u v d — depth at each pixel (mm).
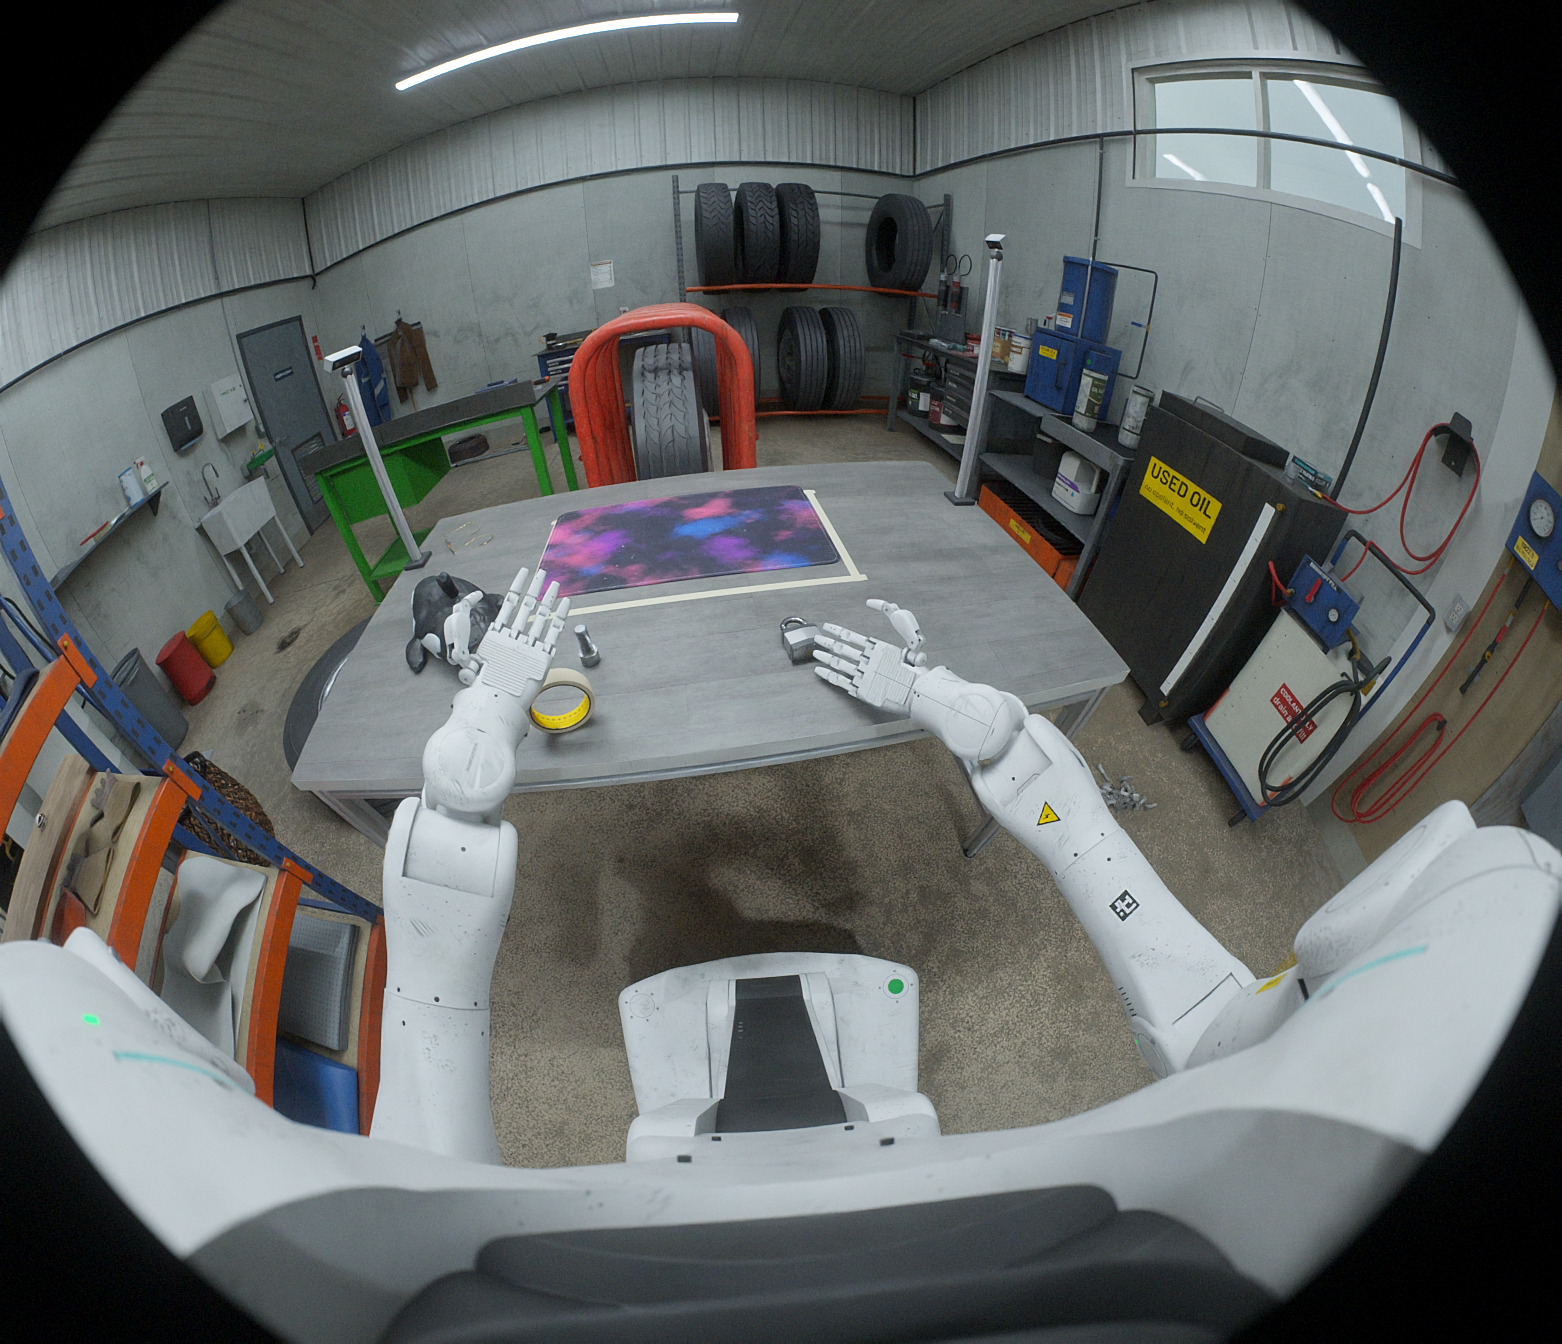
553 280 3327
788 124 2533
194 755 874
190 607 1722
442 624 650
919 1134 161
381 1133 122
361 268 2560
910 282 3104
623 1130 686
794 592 799
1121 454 1532
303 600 2337
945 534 943
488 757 321
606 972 994
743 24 1258
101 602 885
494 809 327
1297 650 836
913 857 1218
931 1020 879
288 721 1252
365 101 887
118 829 260
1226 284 961
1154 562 1361
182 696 1605
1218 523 1032
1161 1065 168
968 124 1944
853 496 1073
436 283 2991
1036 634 710
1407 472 432
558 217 2890
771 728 594
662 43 1435
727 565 861
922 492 1097
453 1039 191
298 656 1906
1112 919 265
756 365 3414
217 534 1833
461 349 3549
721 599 790
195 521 1716
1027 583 815
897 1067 564
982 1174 54
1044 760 379
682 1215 57
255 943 492
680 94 2193
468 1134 151
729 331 1261
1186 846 1090
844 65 1829
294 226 1776
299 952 738
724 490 1108
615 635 731
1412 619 531
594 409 1575
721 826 1317
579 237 3084
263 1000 415
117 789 301
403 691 646
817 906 1133
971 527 969
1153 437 1224
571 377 1272
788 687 644
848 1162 85
